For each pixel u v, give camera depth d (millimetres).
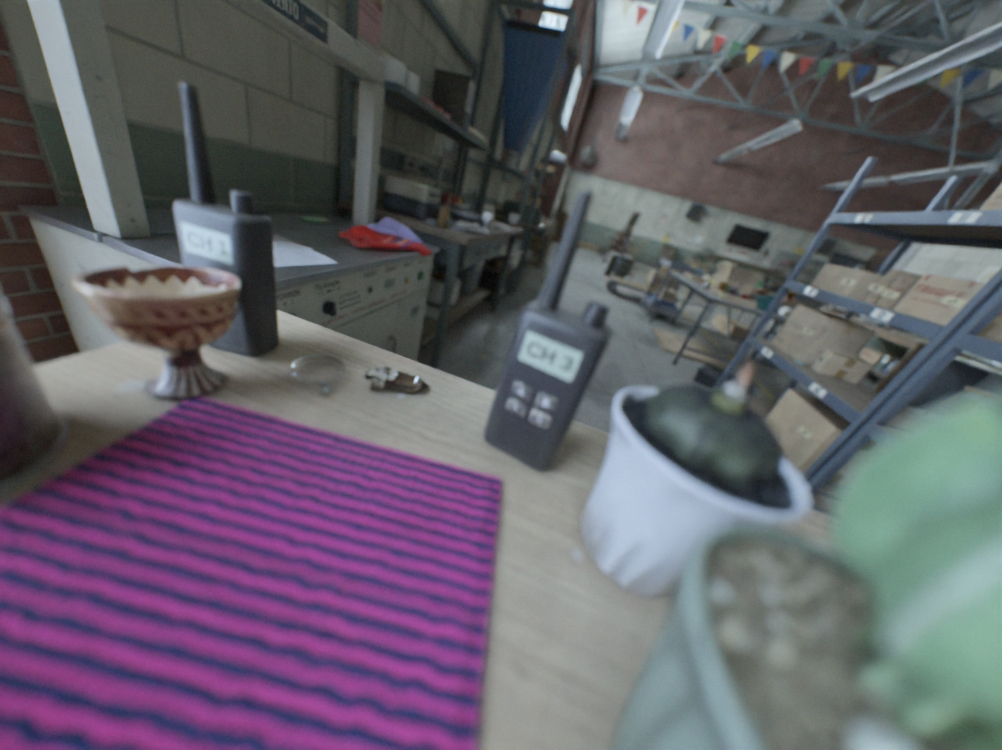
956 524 61
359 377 287
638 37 8694
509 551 180
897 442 78
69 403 194
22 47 733
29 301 869
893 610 64
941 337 1329
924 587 59
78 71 590
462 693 123
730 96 10897
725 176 11719
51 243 784
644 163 12223
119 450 173
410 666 126
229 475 176
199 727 102
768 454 138
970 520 59
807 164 11009
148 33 909
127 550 136
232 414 213
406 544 167
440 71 2133
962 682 57
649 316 5038
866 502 79
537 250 6399
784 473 160
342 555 155
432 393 293
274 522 160
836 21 8177
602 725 127
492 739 116
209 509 158
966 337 1249
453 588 154
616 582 179
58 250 786
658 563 161
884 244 11242
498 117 3480
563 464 253
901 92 9837
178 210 223
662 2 4510
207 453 184
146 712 102
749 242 12190
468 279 2908
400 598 145
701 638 78
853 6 7598
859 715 76
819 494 1673
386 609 140
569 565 181
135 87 920
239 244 229
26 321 876
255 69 1192
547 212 7034
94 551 133
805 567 110
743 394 145
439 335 1933
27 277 855
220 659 116
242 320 254
